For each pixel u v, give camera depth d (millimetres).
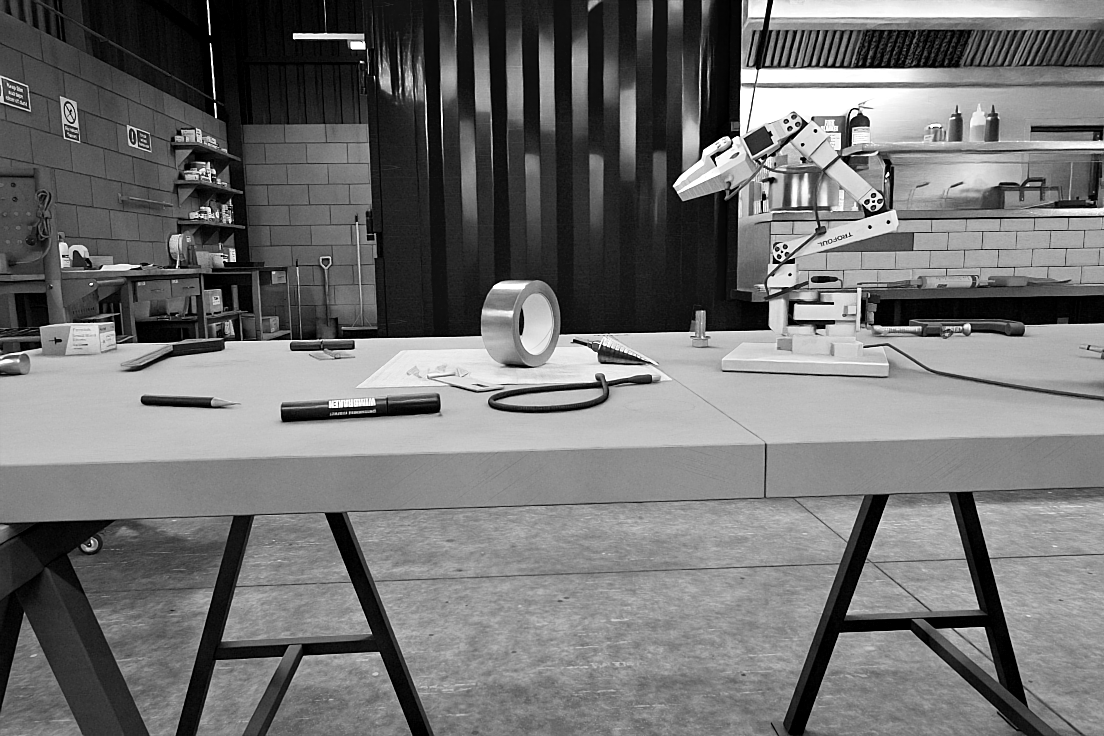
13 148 4677
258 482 551
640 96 3288
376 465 554
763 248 3358
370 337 8811
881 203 894
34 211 2312
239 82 8472
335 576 2272
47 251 2305
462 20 3219
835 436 583
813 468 573
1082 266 3373
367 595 1395
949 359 1000
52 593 589
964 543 1467
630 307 3420
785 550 2419
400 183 3277
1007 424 615
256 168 8490
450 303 3359
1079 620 1933
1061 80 5608
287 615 2025
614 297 3433
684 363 1000
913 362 977
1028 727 1134
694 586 2164
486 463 558
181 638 1909
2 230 2293
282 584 2225
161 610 2066
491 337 950
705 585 2170
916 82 5564
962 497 1433
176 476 547
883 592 2108
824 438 577
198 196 7500
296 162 8506
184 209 7163
